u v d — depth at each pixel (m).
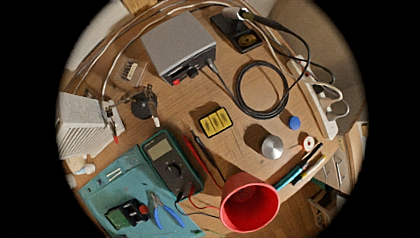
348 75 0.549
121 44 0.290
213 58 0.262
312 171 0.277
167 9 0.294
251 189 0.268
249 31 0.275
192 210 0.275
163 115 0.283
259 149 0.274
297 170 0.259
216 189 0.277
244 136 0.281
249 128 0.282
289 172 0.270
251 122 0.282
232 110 0.283
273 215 0.180
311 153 0.265
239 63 0.287
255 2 0.557
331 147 0.279
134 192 0.274
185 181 0.251
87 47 0.281
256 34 0.268
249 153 0.280
